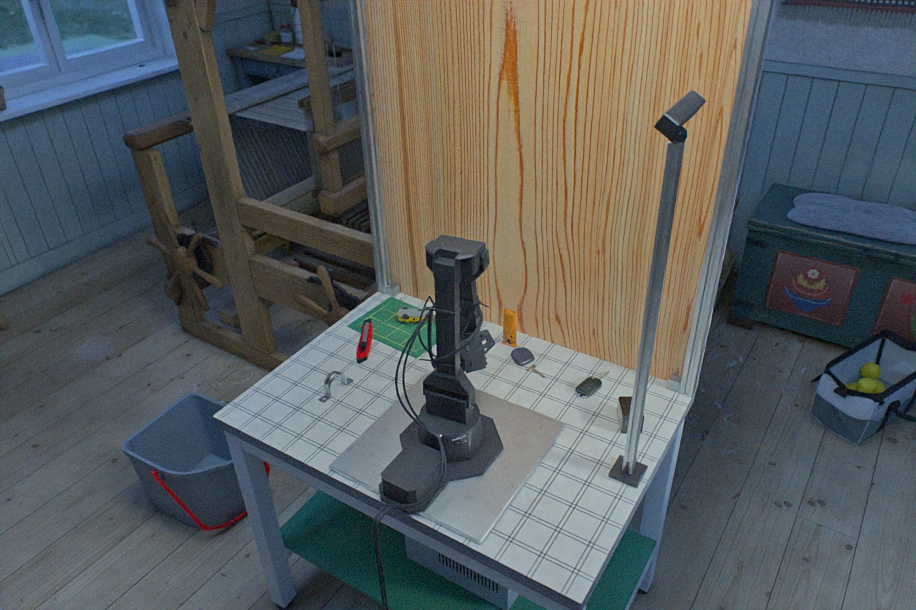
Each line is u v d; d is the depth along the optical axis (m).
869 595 1.947
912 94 2.646
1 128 3.199
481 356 1.471
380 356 1.755
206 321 3.004
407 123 1.696
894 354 2.633
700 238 1.431
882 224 2.623
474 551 1.276
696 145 1.345
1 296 3.394
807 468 2.339
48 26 3.345
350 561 1.809
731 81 1.256
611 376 1.665
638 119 1.382
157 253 3.710
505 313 1.727
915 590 1.956
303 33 2.010
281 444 1.508
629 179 1.453
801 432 2.478
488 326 1.849
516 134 1.547
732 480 2.305
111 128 3.631
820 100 2.827
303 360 1.751
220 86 2.246
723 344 2.914
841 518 2.166
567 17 1.362
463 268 1.261
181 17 2.139
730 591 1.970
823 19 2.684
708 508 2.213
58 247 3.567
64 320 3.205
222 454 2.430
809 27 2.729
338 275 3.056
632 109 1.379
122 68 3.686
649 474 1.408
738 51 1.227
